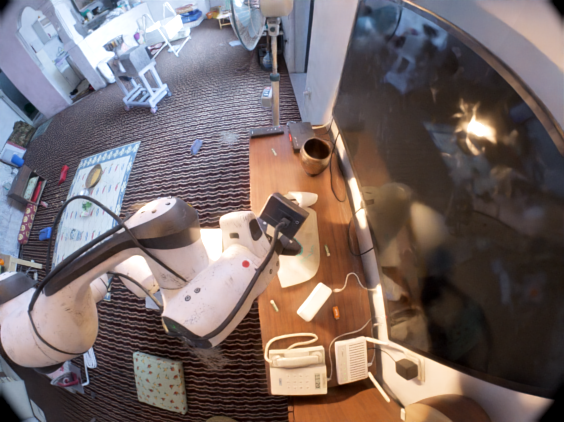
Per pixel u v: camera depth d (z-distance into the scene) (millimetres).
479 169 142
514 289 91
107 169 1484
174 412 695
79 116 2009
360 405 373
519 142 87
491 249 128
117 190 1379
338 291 614
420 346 226
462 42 111
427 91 196
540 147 65
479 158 139
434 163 215
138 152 1553
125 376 763
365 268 686
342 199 766
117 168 1482
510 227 105
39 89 1563
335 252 678
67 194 1375
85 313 145
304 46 1705
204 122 1674
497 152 115
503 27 80
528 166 81
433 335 202
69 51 1391
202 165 1461
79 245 1152
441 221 211
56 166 1568
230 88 1907
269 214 291
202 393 787
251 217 265
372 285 624
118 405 630
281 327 571
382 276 385
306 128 880
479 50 96
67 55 2008
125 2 2058
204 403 755
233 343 948
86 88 2475
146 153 1541
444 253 204
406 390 328
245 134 1590
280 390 447
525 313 71
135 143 1606
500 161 113
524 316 71
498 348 89
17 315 76
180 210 217
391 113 295
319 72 943
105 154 1573
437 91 178
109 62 1291
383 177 362
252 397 795
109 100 2070
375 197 405
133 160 1512
